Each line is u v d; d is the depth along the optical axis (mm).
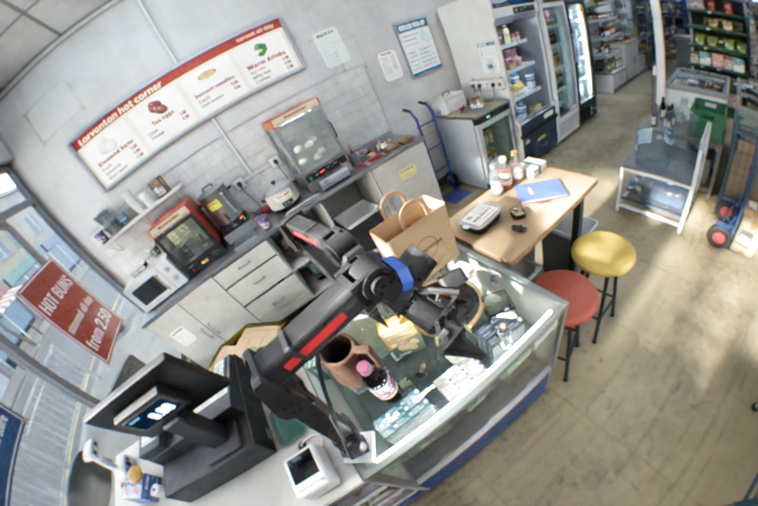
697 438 741
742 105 1849
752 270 1033
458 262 1001
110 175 1624
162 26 1350
